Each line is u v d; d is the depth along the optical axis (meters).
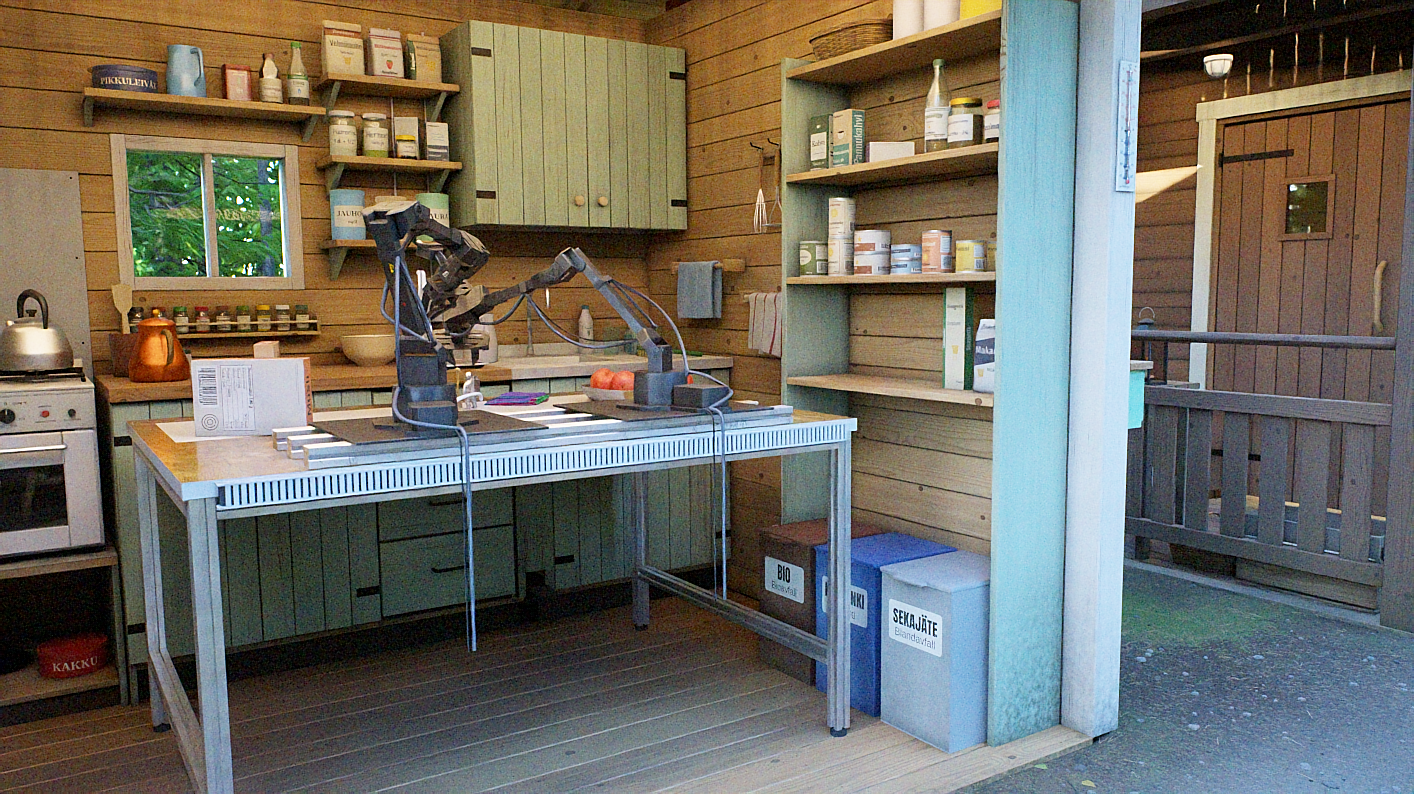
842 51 2.936
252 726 2.767
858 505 3.342
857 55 2.836
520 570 3.490
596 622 3.612
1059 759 2.556
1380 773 2.446
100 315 3.282
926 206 3.007
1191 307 5.594
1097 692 2.644
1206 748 2.586
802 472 3.263
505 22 3.918
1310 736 2.651
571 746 2.628
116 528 2.929
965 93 2.857
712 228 3.928
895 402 3.168
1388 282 4.777
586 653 3.303
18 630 3.234
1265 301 5.253
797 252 3.180
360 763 2.543
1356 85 4.817
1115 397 2.583
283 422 2.362
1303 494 3.723
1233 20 4.425
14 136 3.122
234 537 2.994
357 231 3.521
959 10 2.676
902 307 3.116
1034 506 2.603
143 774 2.495
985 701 2.621
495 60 3.581
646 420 2.243
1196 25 4.561
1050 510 2.638
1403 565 3.420
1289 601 3.767
